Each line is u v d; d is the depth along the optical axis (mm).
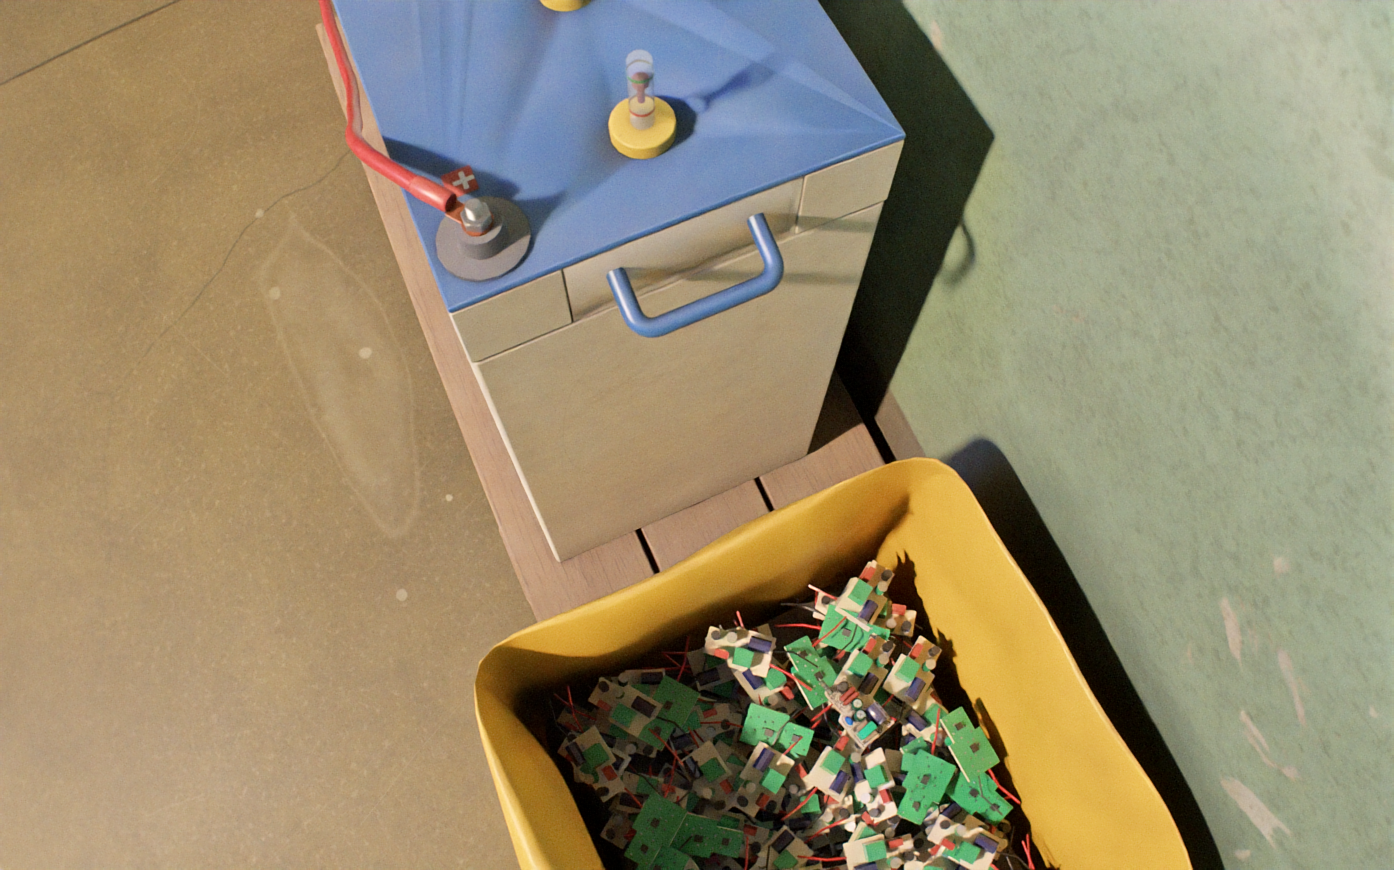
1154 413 435
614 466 615
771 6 440
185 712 779
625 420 560
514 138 415
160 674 788
